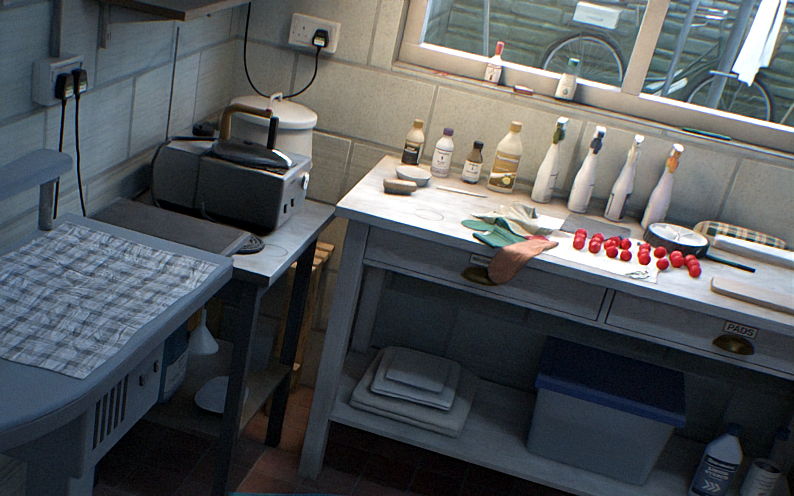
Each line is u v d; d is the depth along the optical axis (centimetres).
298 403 366.4
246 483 317.8
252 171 270.5
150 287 205.5
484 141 321.5
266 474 324.3
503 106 315.5
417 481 335.0
